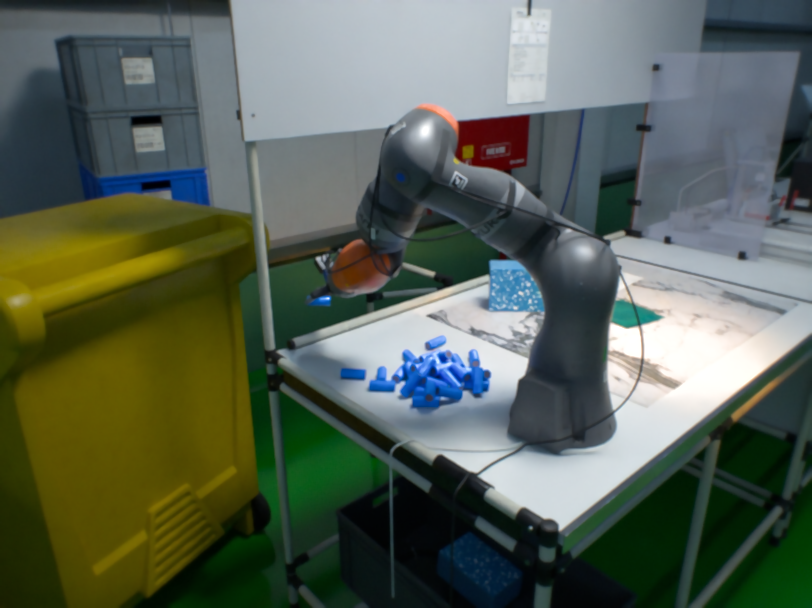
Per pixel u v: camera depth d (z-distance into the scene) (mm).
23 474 1605
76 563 1734
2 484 1697
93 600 1809
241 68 1474
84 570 1761
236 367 2143
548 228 1284
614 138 5904
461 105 1978
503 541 1189
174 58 2283
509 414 1476
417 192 1200
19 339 1345
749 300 2149
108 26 2868
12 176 2776
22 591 1882
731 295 2195
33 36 2689
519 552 1159
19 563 1821
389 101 1787
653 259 2598
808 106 7455
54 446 1628
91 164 2356
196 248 1759
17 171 2783
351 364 1732
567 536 1111
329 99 1655
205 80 3225
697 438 1428
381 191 1335
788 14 7750
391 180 1208
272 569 2304
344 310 4105
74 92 2374
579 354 1301
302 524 2526
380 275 1501
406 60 1788
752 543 2124
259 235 1642
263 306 1714
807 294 2207
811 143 8862
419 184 1185
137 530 1928
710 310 2068
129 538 1907
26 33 2670
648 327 1943
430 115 1220
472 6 1898
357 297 4150
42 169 2846
